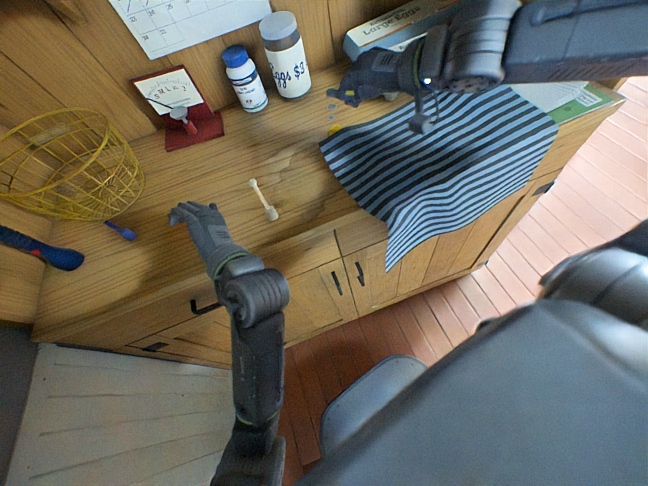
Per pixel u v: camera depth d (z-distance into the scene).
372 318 1.319
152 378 0.779
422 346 1.228
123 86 0.666
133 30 0.592
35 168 0.685
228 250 0.396
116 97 0.679
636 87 1.674
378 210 0.519
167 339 0.742
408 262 0.911
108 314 0.536
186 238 0.575
